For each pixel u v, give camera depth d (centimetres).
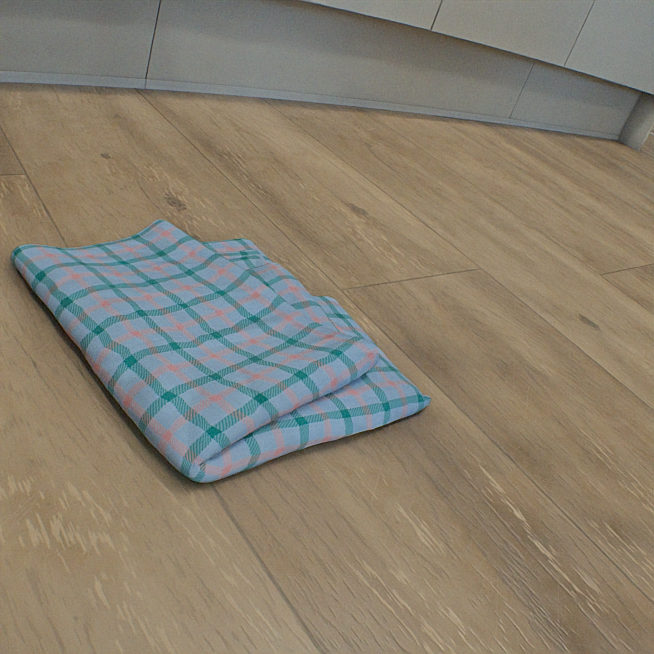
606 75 124.9
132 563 26.2
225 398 32.1
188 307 39.5
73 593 24.2
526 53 105.3
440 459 37.8
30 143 55.1
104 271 40.0
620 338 59.7
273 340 38.9
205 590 26.3
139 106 70.6
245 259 48.3
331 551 30.0
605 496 39.5
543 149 117.7
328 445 35.9
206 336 37.7
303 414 34.9
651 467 43.7
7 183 48.3
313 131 81.7
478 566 31.9
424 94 106.7
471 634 28.3
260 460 32.3
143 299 38.4
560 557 34.0
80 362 35.1
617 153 142.9
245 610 26.1
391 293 52.7
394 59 97.6
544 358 51.8
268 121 79.6
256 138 73.1
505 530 34.5
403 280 55.2
